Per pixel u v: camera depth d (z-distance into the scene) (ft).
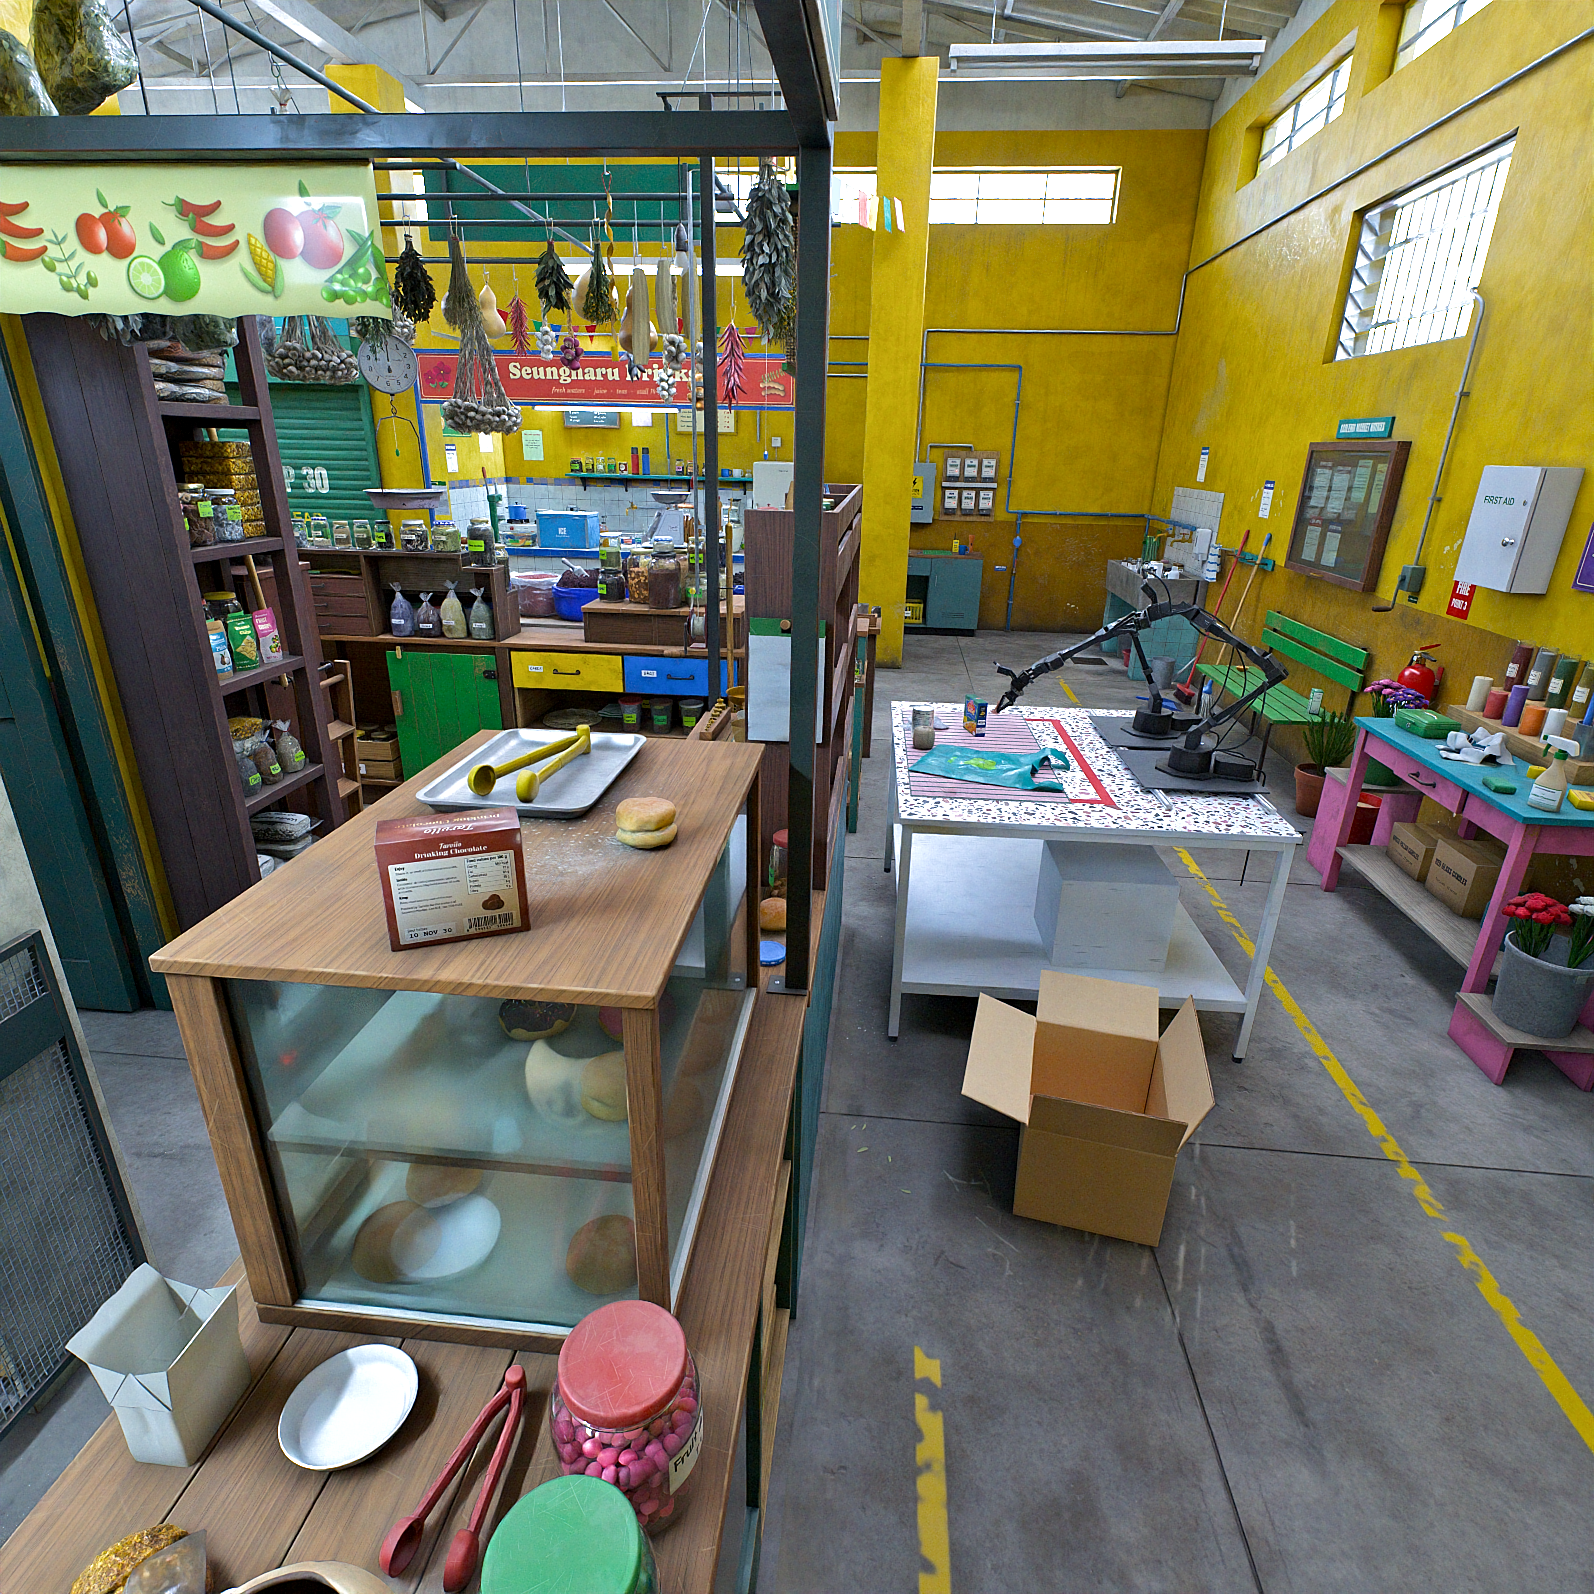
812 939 6.009
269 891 2.985
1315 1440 5.784
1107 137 26.103
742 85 26.501
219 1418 2.815
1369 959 11.348
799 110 3.277
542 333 17.061
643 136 3.726
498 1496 2.654
